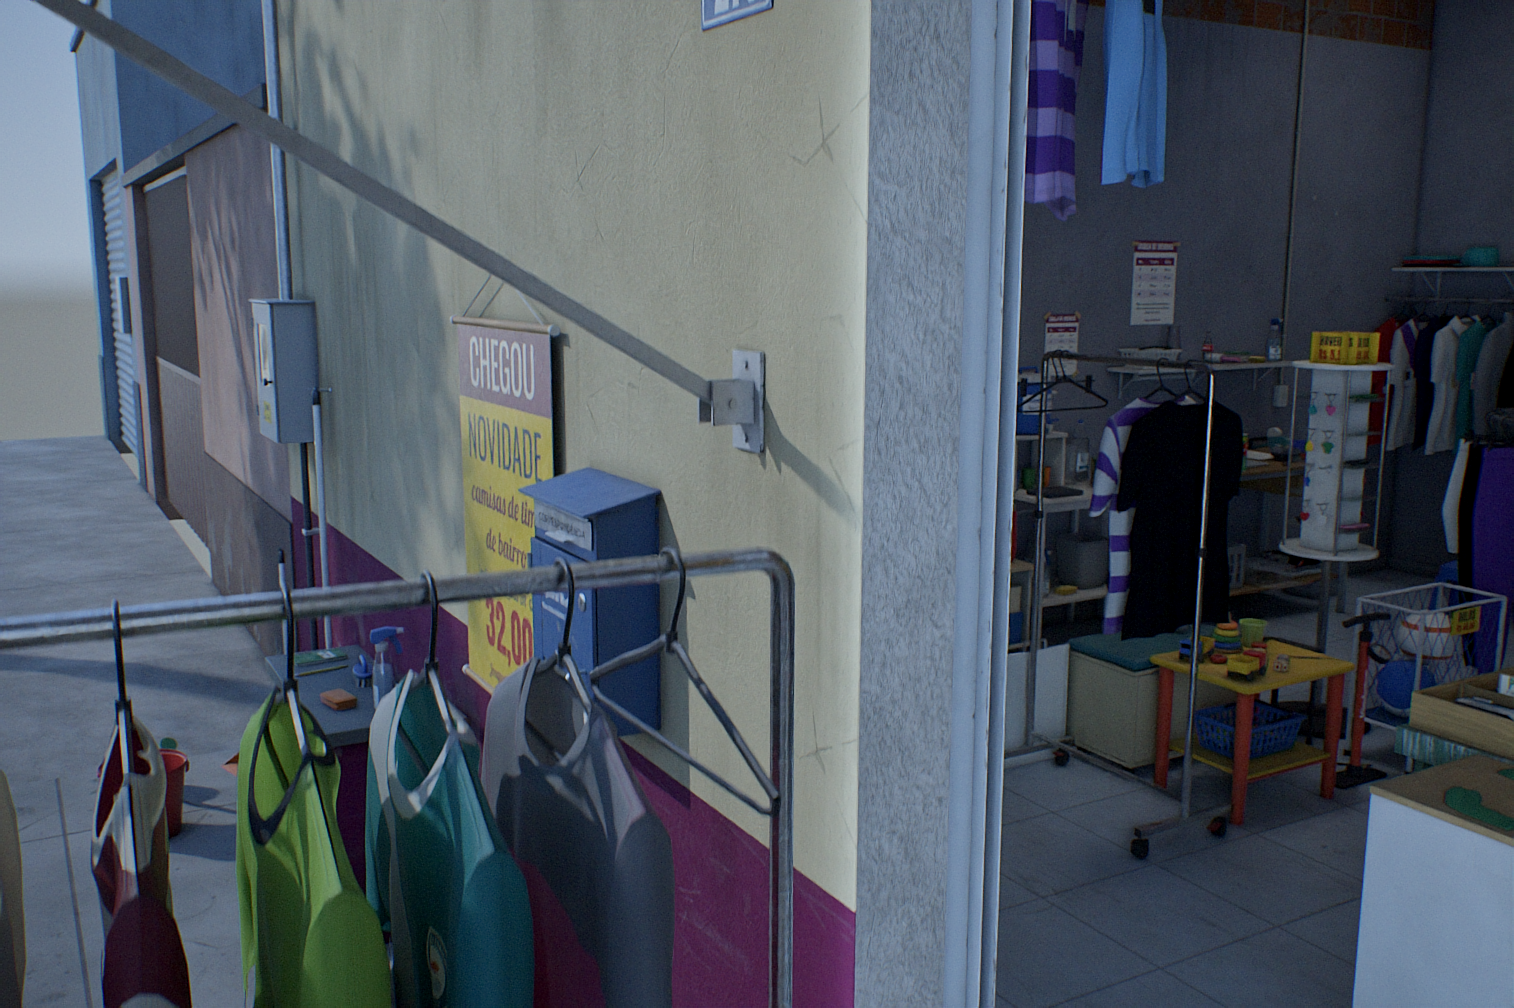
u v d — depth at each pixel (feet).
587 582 4.016
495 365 9.030
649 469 7.184
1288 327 24.045
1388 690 15.804
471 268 9.518
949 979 6.198
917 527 5.600
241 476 19.562
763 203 5.910
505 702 4.539
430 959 3.768
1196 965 11.350
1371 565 26.257
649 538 7.118
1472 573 17.293
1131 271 21.938
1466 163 24.462
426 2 9.912
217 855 13.423
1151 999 10.819
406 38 10.434
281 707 4.226
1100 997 10.848
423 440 10.967
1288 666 14.560
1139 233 21.899
